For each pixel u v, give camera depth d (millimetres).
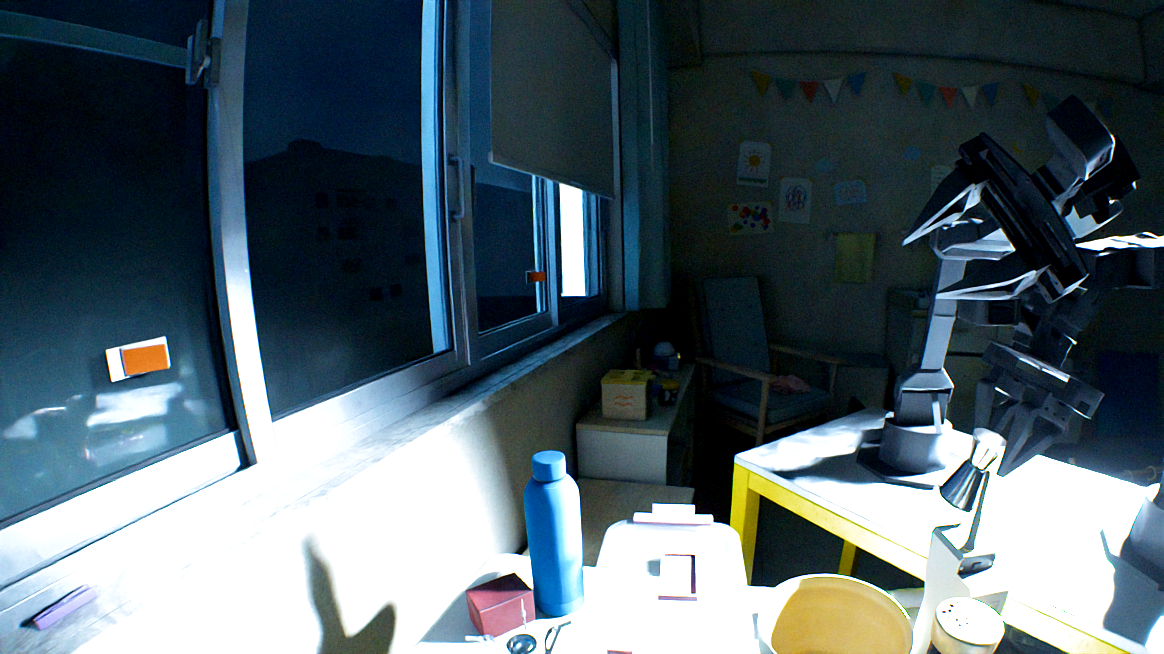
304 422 672
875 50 2614
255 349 582
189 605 398
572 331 1809
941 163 2692
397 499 780
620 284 2261
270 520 514
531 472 1331
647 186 2111
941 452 735
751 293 2821
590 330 1821
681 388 2014
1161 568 384
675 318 3387
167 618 369
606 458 1638
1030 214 316
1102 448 2377
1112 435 2511
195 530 470
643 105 2034
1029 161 2504
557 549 574
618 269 2249
